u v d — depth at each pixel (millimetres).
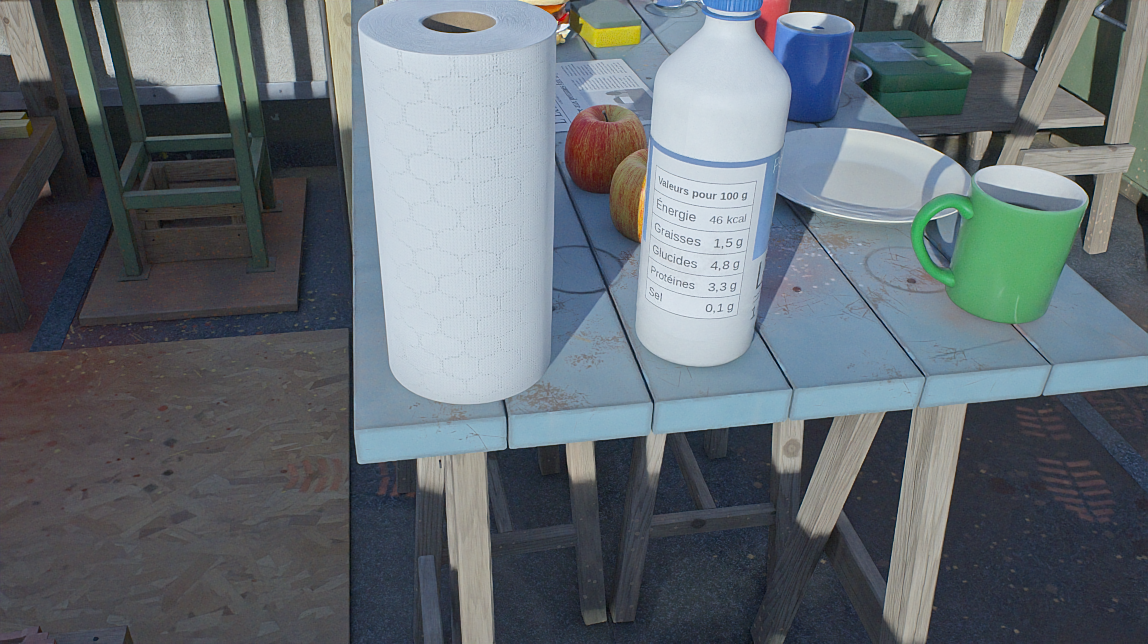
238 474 1637
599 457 1715
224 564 1476
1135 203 2611
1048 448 1773
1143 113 2438
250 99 2225
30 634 1144
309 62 2486
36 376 1836
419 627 1341
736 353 683
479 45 526
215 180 2552
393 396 646
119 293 2055
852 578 1160
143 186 2133
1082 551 1568
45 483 1604
